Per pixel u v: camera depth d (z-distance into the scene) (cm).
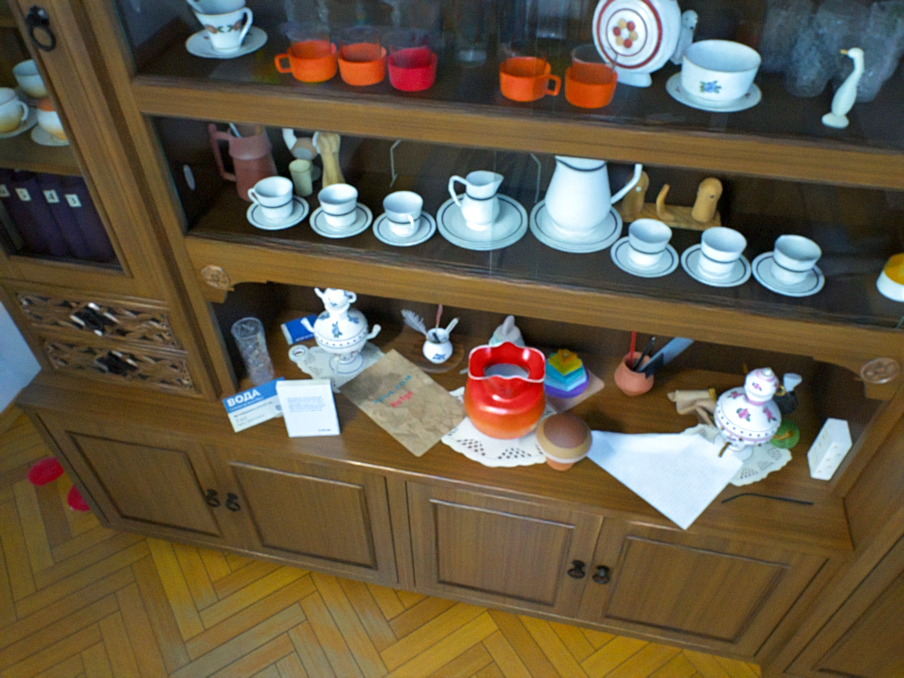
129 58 110.5
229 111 111.2
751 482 146.1
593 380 164.6
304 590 197.5
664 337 164.0
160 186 125.2
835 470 144.4
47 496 220.4
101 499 192.8
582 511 144.7
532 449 152.6
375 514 165.6
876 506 128.9
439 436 155.0
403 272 126.8
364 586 198.1
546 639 187.0
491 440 154.5
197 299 144.3
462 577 178.1
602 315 123.6
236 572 201.6
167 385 163.0
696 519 140.2
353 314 161.8
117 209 127.4
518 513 151.8
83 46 105.3
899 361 116.9
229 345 160.9
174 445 163.8
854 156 94.6
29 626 191.3
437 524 162.1
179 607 194.5
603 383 163.9
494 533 159.8
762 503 142.6
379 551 178.2
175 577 200.7
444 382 166.9
